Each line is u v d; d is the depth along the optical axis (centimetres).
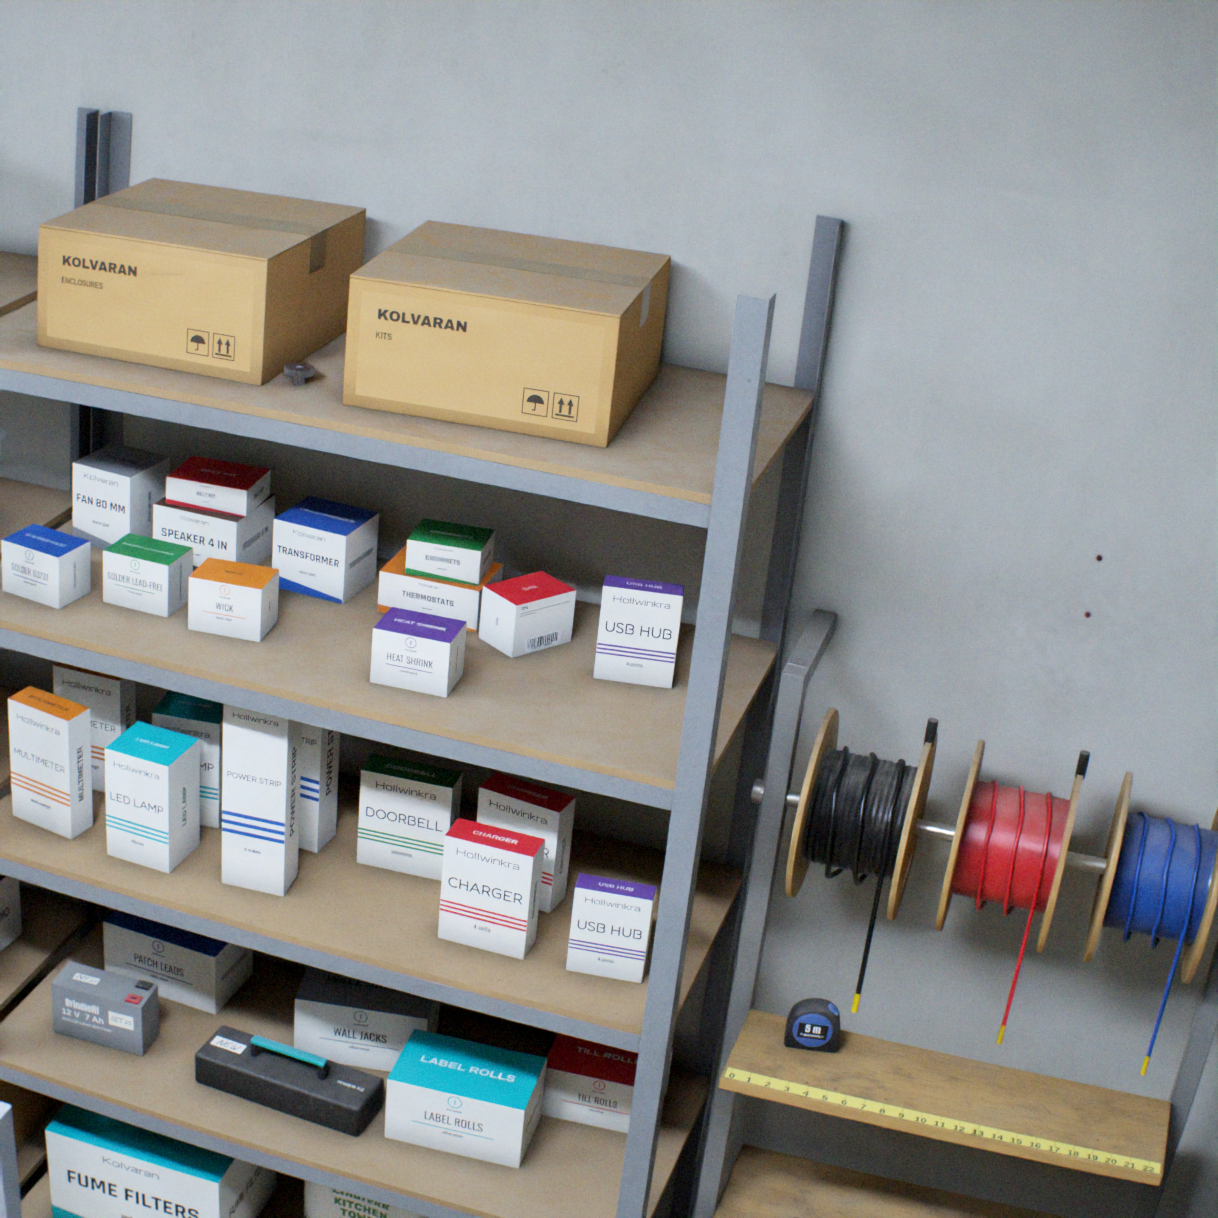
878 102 246.9
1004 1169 299.7
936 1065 266.2
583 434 235.6
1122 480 255.7
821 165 252.1
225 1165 303.4
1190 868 245.2
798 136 251.5
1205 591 257.7
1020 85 240.9
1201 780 267.4
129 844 276.3
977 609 268.0
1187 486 253.3
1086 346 250.7
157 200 259.9
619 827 296.4
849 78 246.8
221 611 262.0
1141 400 251.1
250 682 252.5
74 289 247.0
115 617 265.0
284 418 237.3
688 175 257.6
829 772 257.1
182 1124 285.3
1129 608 261.7
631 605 258.1
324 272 255.5
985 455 259.9
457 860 263.4
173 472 278.4
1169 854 245.8
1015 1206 296.7
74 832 281.0
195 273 241.3
